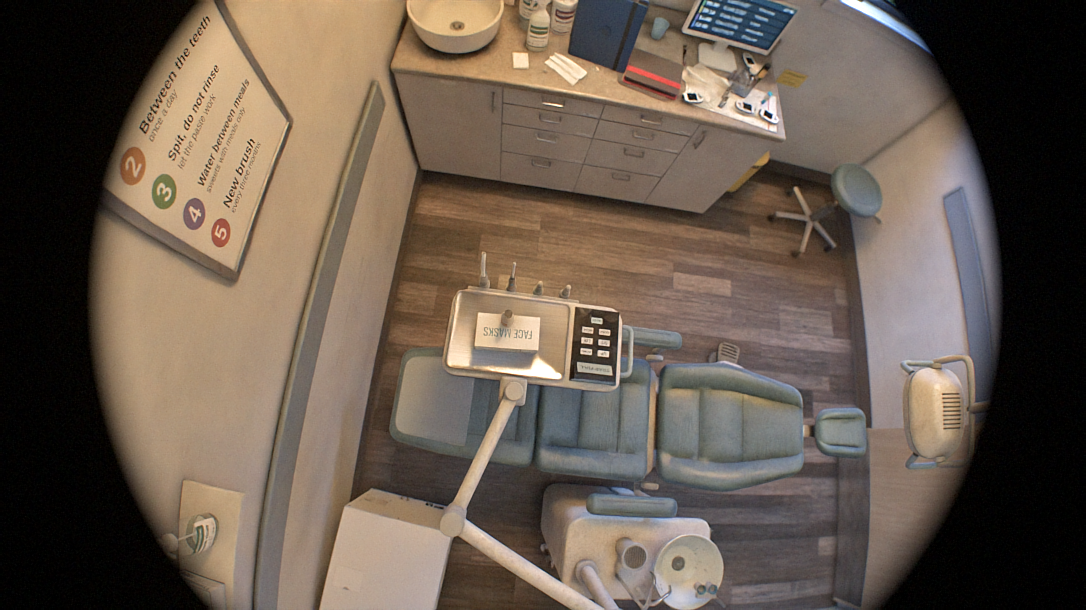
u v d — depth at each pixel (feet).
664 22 5.700
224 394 2.831
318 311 4.171
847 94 6.661
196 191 2.266
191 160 2.170
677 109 5.504
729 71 5.840
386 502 5.824
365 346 6.075
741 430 4.945
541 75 5.369
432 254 7.599
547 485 6.754
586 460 4.933
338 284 4.804
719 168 6.675
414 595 4.846
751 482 4.642
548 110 5.830
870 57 5.769
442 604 6.037
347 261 4.987
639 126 5.957
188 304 2.364
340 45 3.824
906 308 7.000
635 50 5.557
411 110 6.063
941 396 2.553
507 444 4.968
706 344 7.794
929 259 6.565
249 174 2.784
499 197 8.093
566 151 6.717
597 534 4.429
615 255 8.064
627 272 7.997
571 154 6.782
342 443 5.505
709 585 3.949
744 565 6.744
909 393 2.781
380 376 6.887
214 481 2.729
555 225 8.079
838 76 6.327
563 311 4.189
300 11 2.990
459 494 3.319
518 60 5.370
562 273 7.821
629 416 5.204
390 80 5.444
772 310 8.180
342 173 4.464
